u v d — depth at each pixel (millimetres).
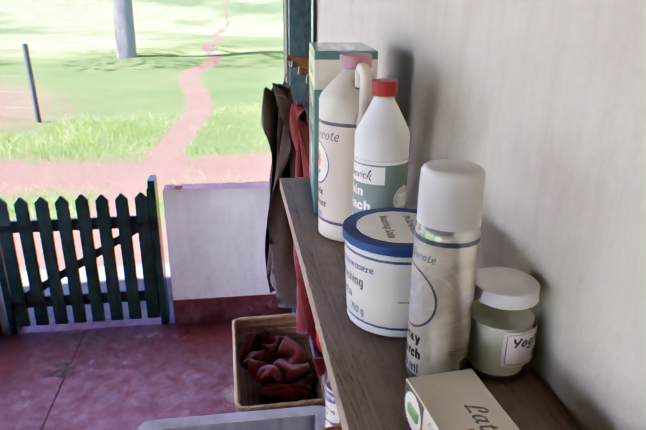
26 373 3016
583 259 485
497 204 644
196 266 3385
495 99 637
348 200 836
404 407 495
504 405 518
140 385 2929
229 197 3266
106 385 2927
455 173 468
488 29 647
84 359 3137
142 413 2730
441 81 799
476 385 477
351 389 537
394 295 595
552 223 531
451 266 491
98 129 8736
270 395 1927
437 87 816
